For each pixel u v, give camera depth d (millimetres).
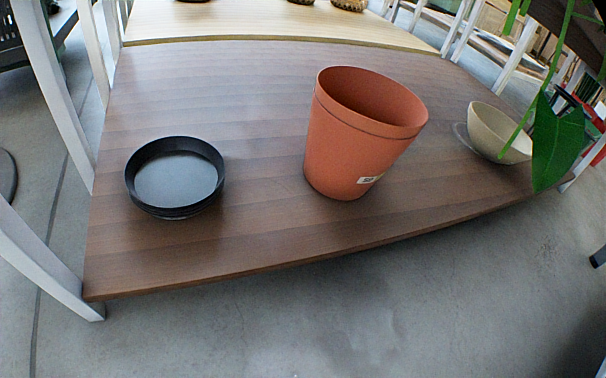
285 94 577
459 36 1071
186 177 373
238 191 388
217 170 382
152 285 293
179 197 350
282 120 510
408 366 319
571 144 62
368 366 322
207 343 337
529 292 384
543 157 71
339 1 1254
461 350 328
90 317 326
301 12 1115
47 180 498
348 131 284
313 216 368
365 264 423
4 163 499
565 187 580
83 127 611
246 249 330
